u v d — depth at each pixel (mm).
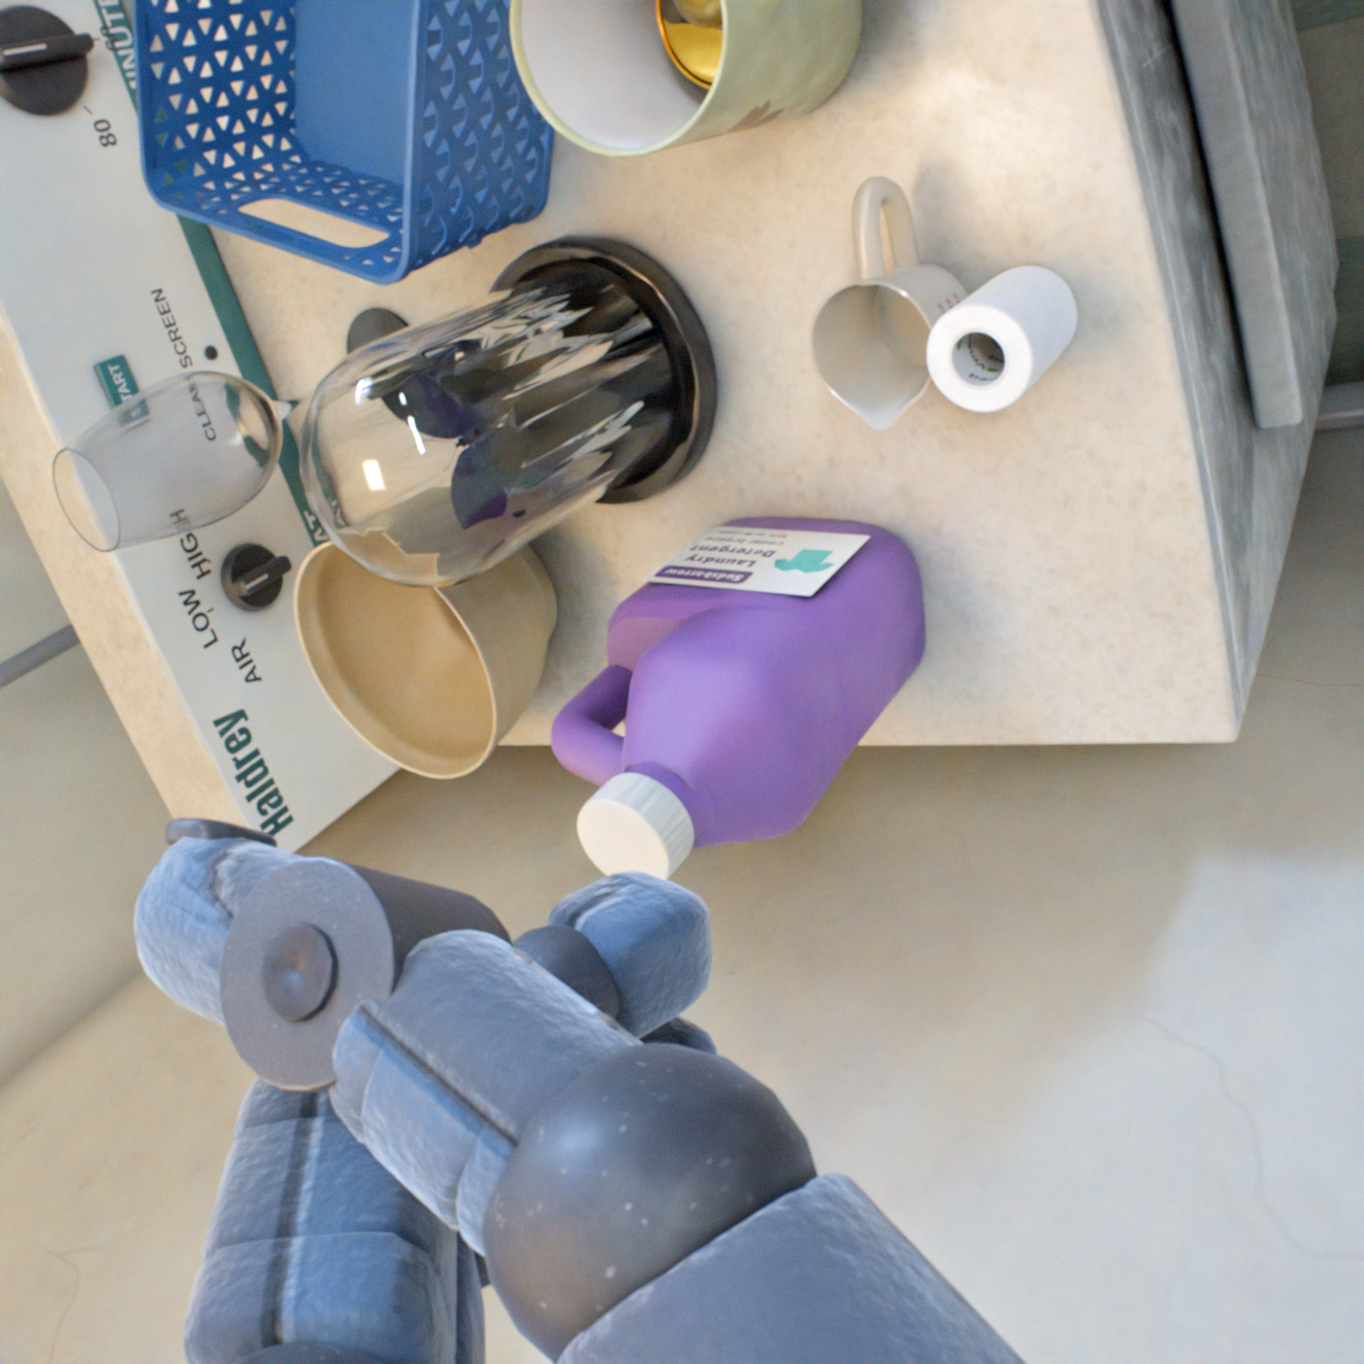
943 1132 514
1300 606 840
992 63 449
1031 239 478
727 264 562
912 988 613
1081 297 479
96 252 676
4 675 769
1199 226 540
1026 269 477
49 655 797
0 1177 705
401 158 625
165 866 95
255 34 597
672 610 541
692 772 464
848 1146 526
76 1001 872
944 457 552
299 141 657
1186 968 552
